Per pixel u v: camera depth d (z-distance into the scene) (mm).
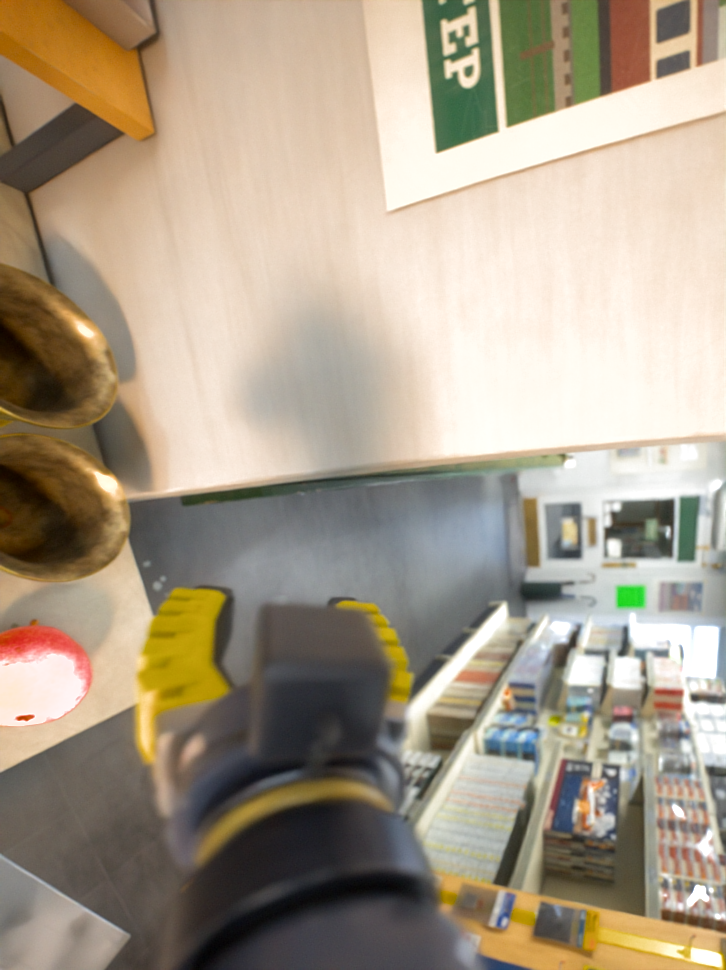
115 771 1036
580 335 234
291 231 263
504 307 241
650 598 4803
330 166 243
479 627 3350
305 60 228
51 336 276
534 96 202
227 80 244
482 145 216
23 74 284
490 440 268
